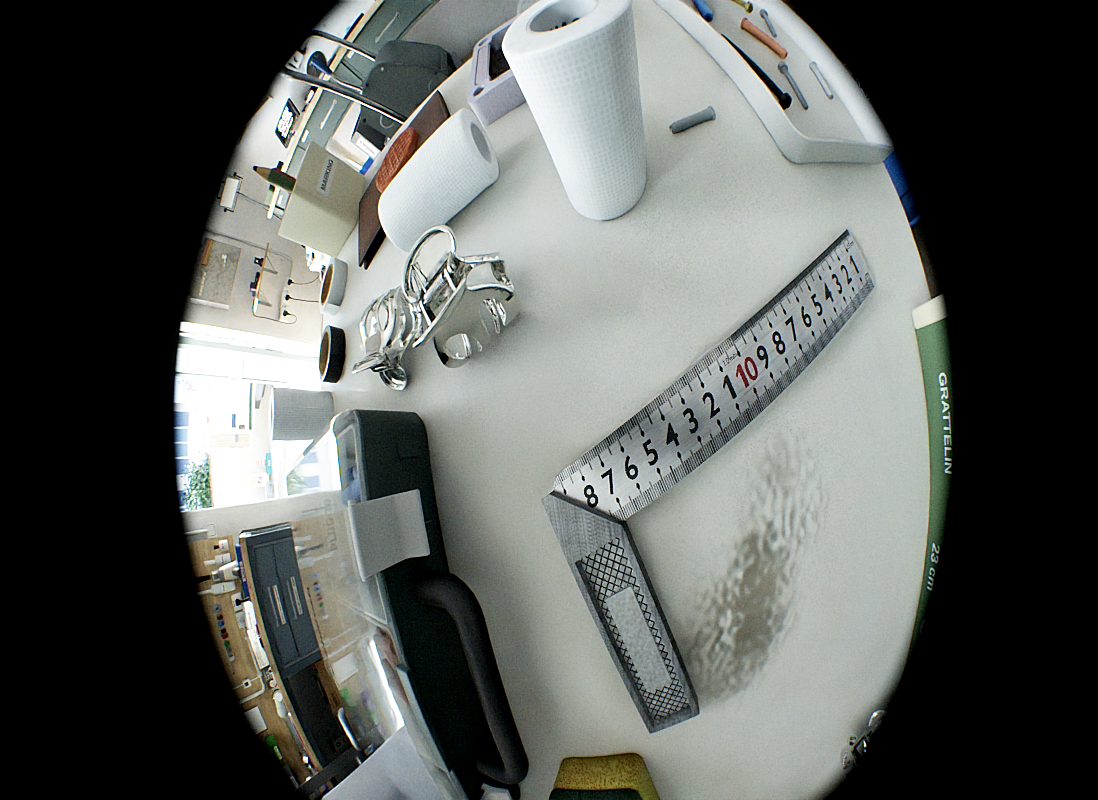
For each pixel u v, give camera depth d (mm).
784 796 58
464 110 95
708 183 92
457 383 138
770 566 84
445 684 109
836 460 73
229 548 553
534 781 124
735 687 85
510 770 90
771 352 81
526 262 124
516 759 92
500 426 128
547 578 120
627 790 79
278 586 641
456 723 104
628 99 57
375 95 373
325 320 227
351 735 192
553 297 119
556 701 118
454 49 853
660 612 95
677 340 100
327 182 153
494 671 99
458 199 120
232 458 2426
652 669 94
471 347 134
